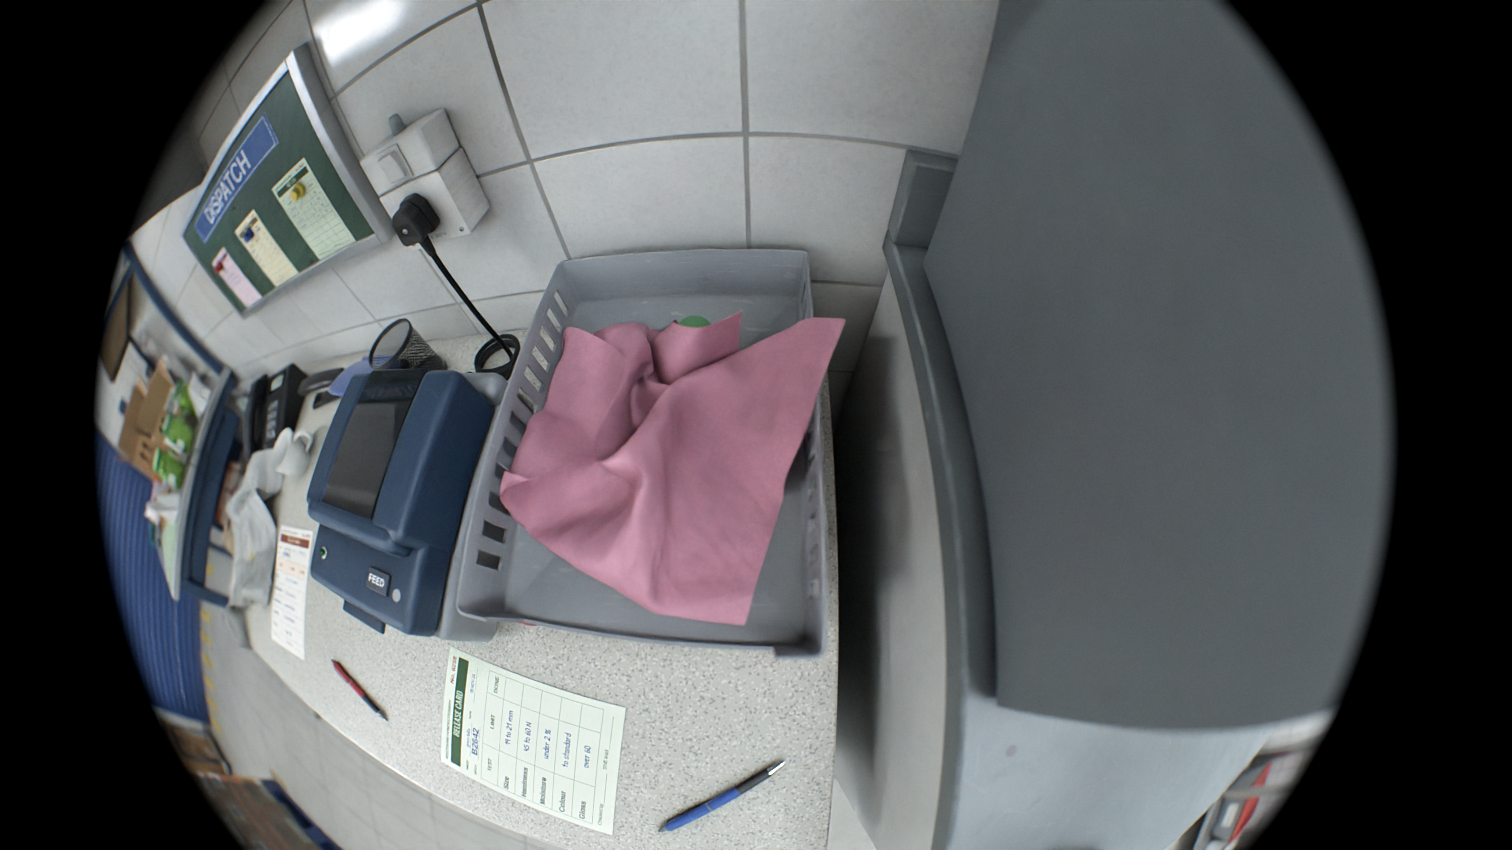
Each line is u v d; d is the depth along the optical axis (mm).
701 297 420
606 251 396
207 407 400
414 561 231
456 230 296
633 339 348
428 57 156
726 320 310
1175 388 82
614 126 266
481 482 269
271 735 552
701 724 302
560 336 389
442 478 261
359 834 477
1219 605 53
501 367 454
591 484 324
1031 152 140
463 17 135
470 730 282
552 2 150
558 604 287
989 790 150
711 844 244
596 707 306
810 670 322
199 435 360
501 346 486
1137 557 97
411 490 230
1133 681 81
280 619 298
